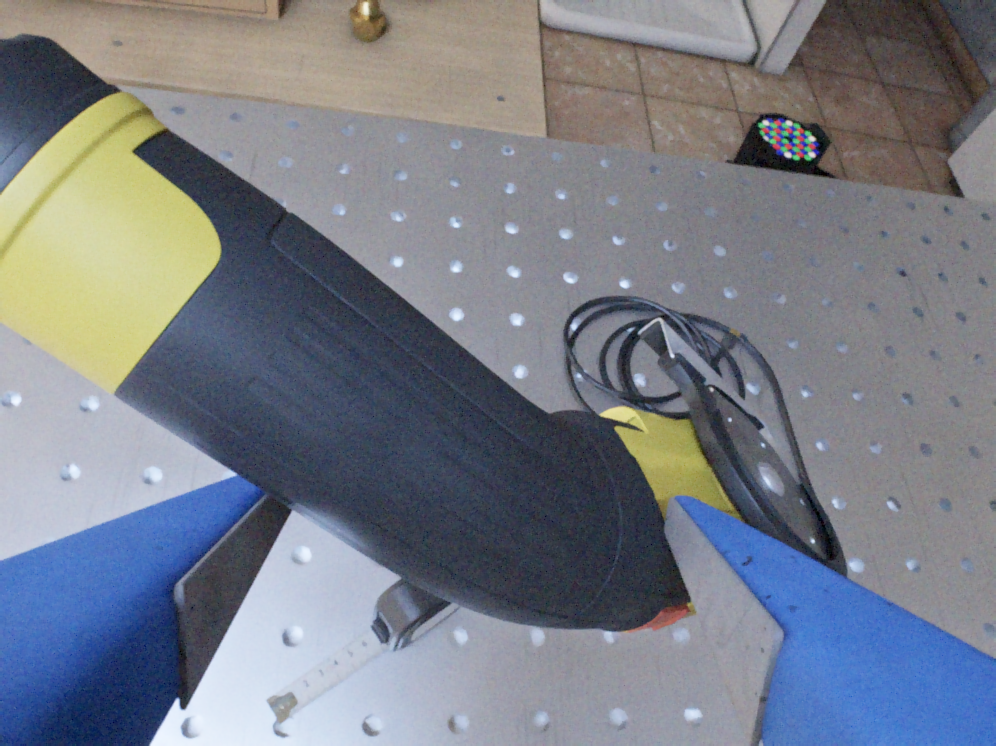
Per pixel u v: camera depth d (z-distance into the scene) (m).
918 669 0.084
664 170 0.719
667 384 0.581
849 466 0.575
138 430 0.476
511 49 0.892
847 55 2.700
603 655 0.460
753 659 0.100
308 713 0.409
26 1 0.771
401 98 0.804
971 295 0.715
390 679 0.428
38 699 0.066
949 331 0.681
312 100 0.775
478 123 0.807
